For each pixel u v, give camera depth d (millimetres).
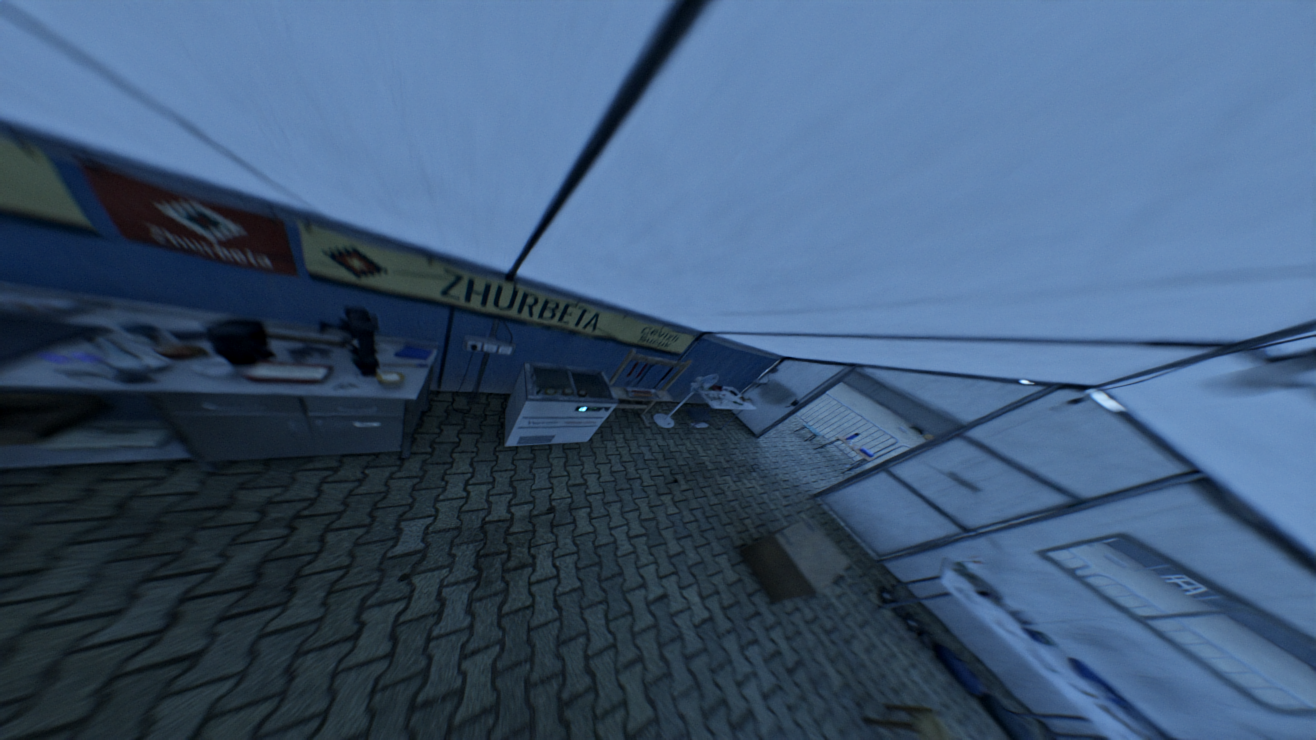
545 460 2232
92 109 687
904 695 1793
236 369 1137
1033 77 302
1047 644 1935
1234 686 1591
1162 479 1864
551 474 2138
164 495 1205
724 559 2124
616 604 1560
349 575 1226
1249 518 1614
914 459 2849
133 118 695
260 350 1198
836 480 4211
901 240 608
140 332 1033
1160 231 461
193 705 851
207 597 1028
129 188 1016
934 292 833
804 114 393
